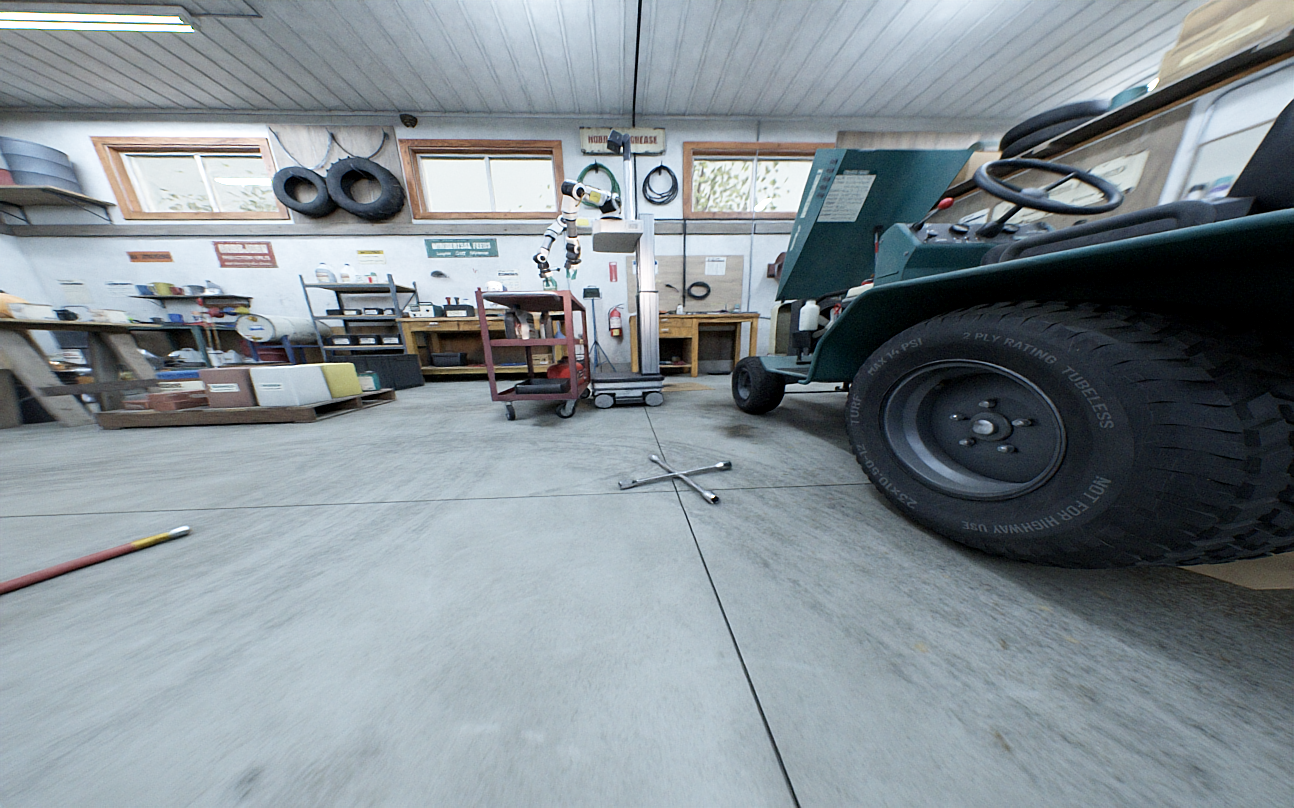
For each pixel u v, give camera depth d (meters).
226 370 1.723
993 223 0.987
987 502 0.556
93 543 0.690
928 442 0.742
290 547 0.663
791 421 1.625
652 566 0.587
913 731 0.333
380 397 2.454
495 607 0.501
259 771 0.311
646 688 0.380
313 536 0.701
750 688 0.384
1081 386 0.421
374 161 3.548
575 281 3.990
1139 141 2.302
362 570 0.591
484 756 0.319
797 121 3.648
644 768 0.308
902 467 0.725
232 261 3.746
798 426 1.528
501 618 0.481
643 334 2.013
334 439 1.452
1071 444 0.447
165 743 0.335
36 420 1.909
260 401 1.769
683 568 0.580
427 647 0.437
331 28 2.537
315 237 3.725
